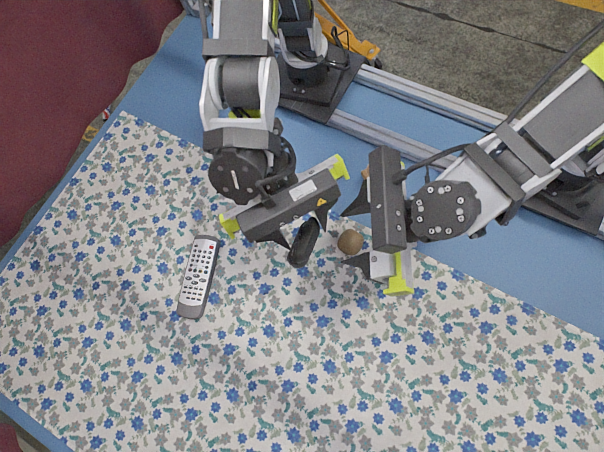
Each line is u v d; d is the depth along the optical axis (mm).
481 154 402
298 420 705
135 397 753
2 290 856
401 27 1894
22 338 817
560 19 1798
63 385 777
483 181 414
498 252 751
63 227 885
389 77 863
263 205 465
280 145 462
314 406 709
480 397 680
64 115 894
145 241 849
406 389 698
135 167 909
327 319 752
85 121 951
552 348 689
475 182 419
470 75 1768
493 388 682
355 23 1935
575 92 389
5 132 778
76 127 933
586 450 639
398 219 438
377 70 872
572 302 708
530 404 668
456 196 394
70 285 840
